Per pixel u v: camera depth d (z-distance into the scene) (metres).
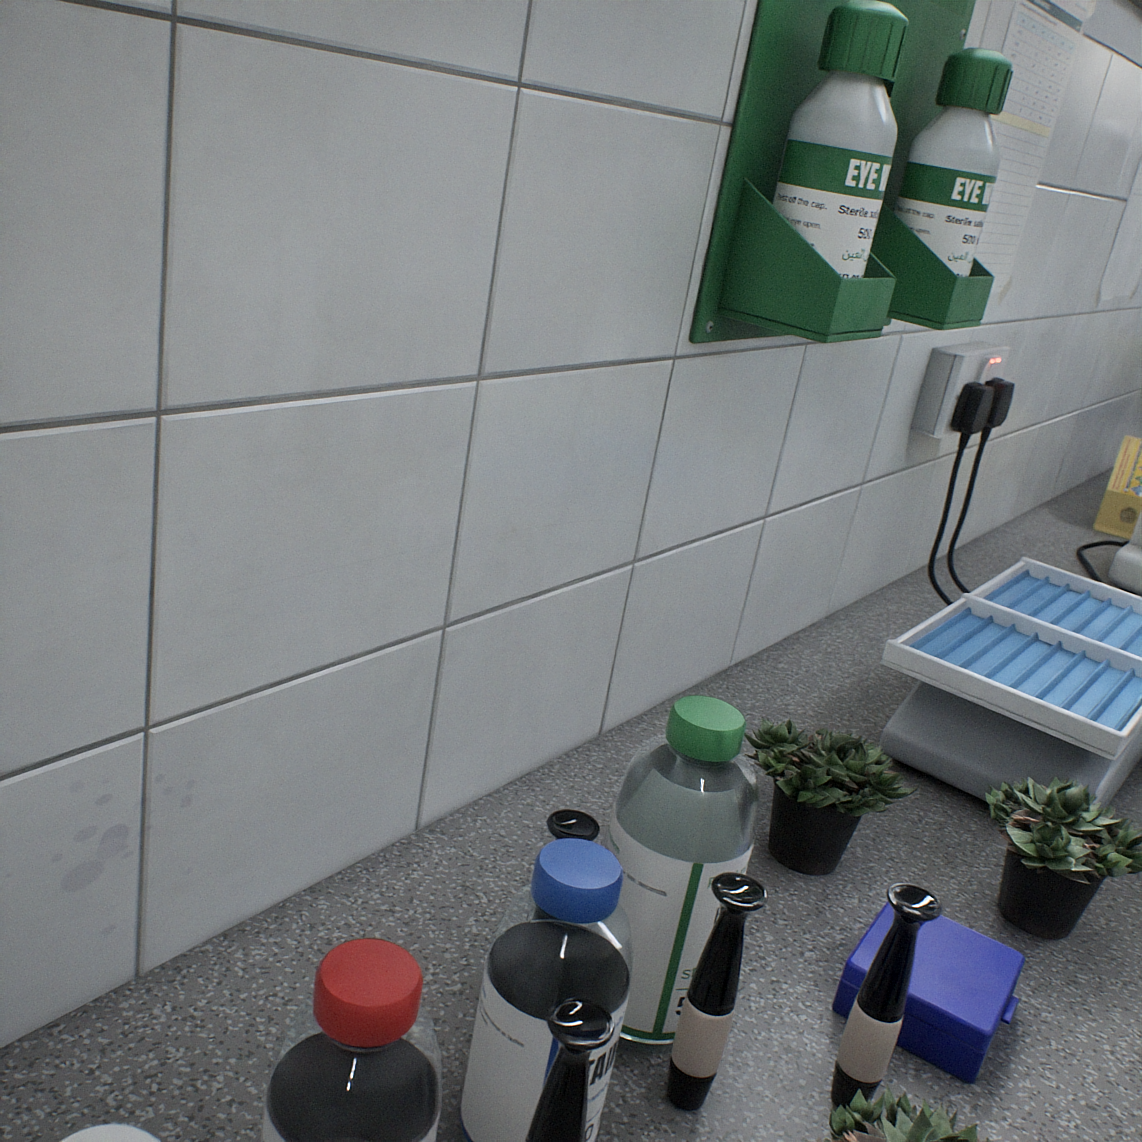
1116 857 0.707
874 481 1.182
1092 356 1.715
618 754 0.870
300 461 0.556
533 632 0.772
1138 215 1.636
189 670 0.547
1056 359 1.564
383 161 0.533
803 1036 0.626
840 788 0.763
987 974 0.645
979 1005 0.620
